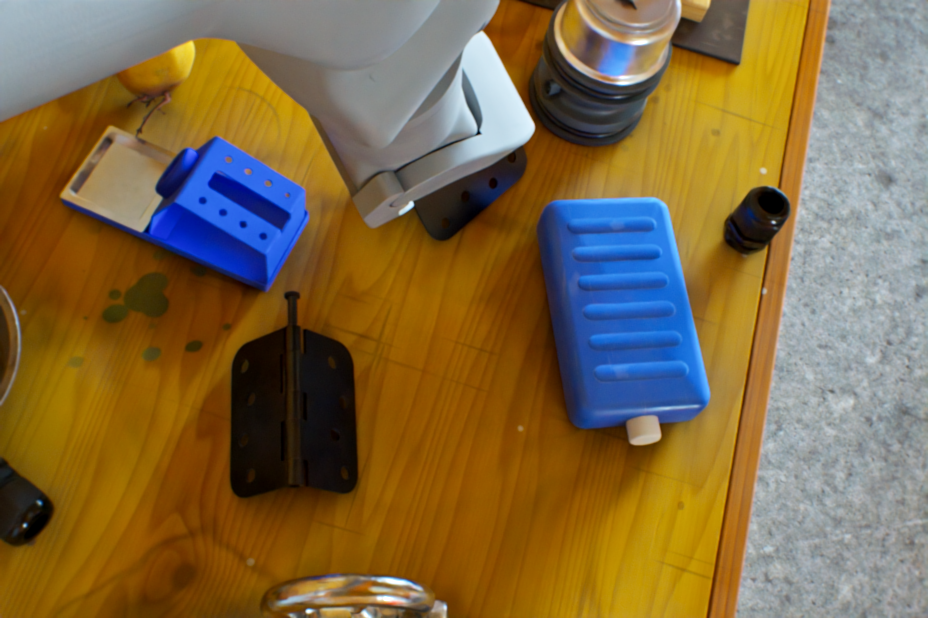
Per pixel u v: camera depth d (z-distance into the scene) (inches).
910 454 67.55
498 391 26.75
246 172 28.29
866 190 76.01
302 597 19.69
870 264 73.32
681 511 26.16
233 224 25.04
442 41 12.87
